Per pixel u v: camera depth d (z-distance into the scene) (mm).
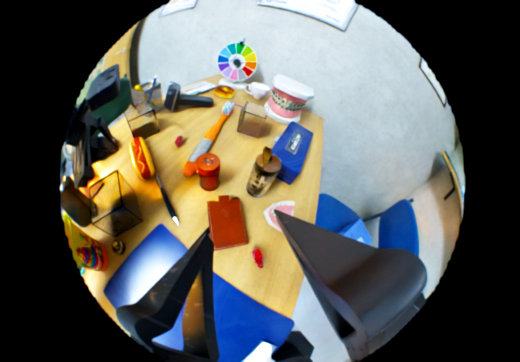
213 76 661
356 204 1109
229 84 591
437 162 474
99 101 61
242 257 231
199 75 741
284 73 607
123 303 100
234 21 427
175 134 342
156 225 211
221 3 316
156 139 314
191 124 382
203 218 249
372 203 1022
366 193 975
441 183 450
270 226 280
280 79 456
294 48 490
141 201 223
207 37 522
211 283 66
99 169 209
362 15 176
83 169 71
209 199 274
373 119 589
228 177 317
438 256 275
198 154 302
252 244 249
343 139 757
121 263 147
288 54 523
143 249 178
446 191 381
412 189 734
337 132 742
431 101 284
